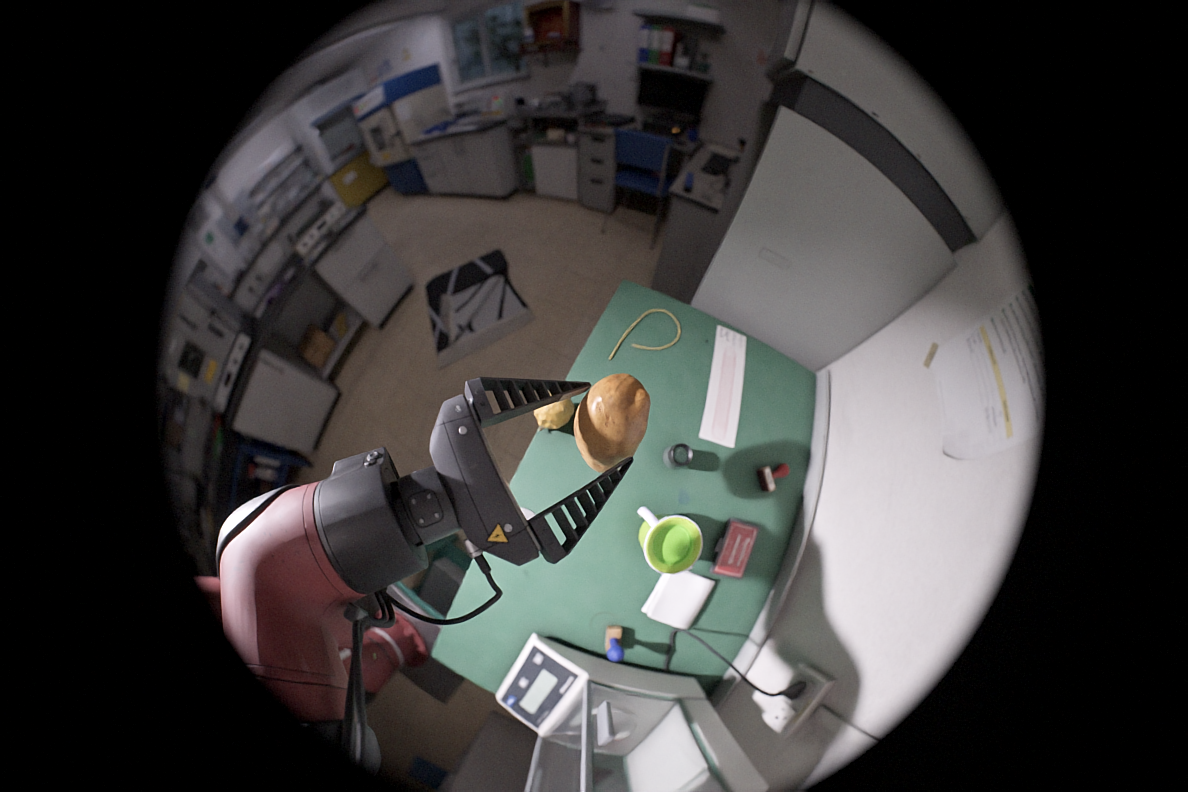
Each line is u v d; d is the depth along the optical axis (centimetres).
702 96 90.6
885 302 28.4
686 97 95.9
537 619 33.2
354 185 191.4
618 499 42.1
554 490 42.3
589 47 82.2
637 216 191.4
